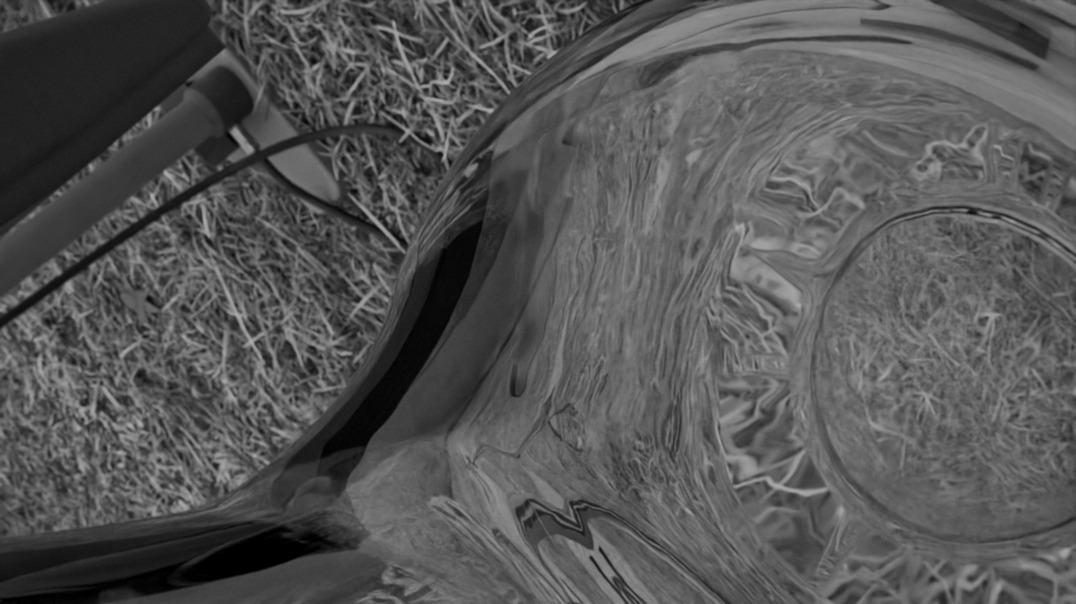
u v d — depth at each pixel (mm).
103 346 2979
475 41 2113
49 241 2296
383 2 2186
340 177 2386
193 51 101
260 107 2393
